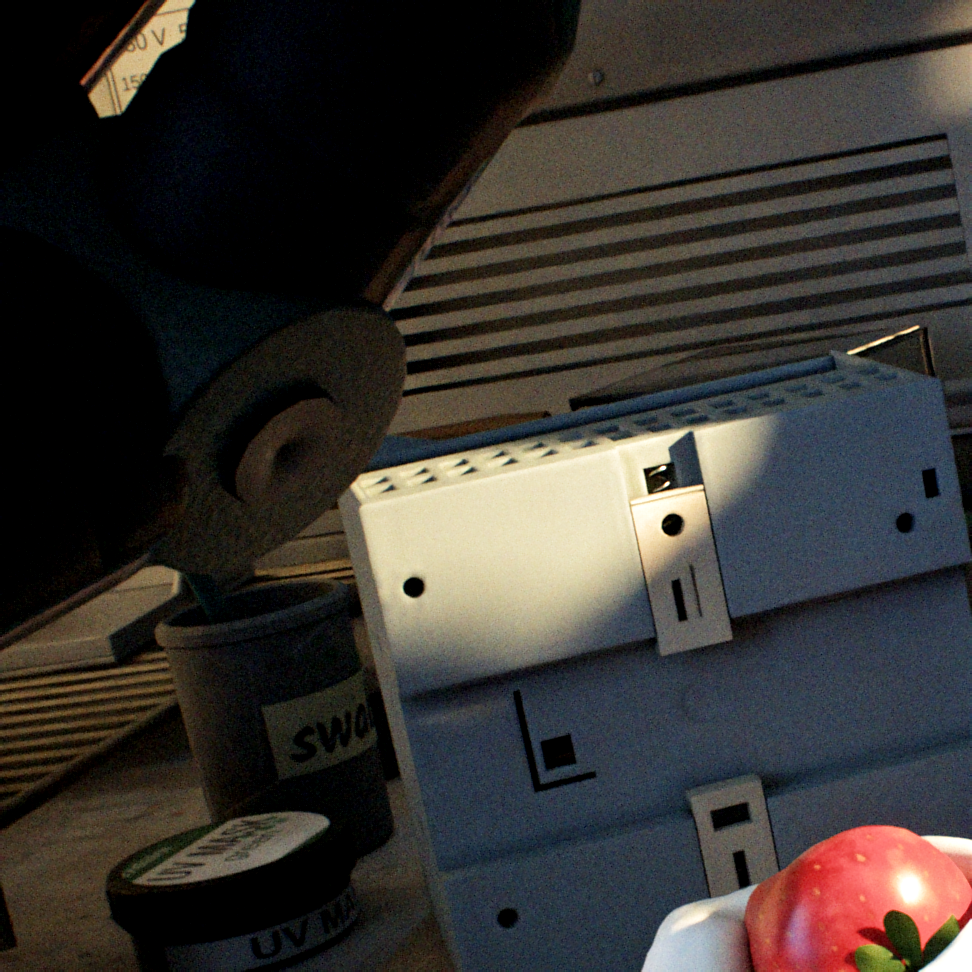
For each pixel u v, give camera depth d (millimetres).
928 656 505
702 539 482
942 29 820
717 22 833
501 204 864
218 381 90
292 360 93
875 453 487
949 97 824
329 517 906
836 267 890
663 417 504
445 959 531
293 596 641
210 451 92
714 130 843
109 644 724
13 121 96
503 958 487
